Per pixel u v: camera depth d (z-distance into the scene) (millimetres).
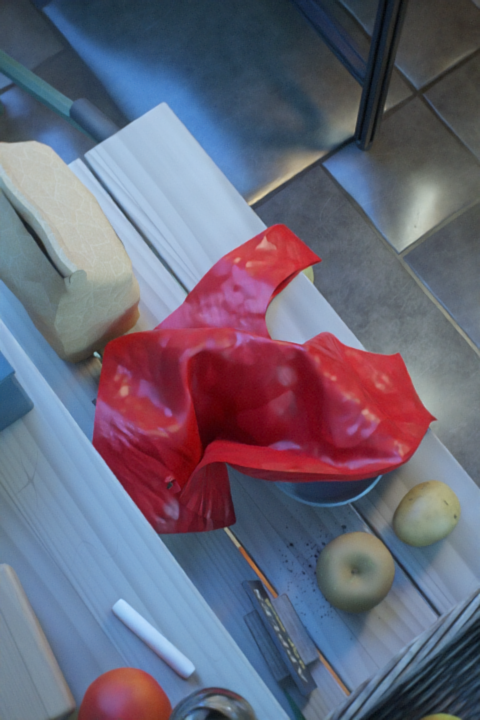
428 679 990
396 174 2076
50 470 786
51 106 1583
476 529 1038
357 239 2041
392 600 1021
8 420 782
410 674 932
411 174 2076
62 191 977
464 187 2068
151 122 1153
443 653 1001
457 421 1948
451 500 1008
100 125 1512
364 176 2075
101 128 1509
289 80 2129
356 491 1028
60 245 901
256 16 2167
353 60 1897
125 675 711
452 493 1015
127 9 2172
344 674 1004
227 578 1027
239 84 2127
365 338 1990
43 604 761
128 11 2171
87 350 1050
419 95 2122
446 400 1958
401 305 2006
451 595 1022
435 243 2038
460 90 2122
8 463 787
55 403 799
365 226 2048
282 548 1034
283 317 1095
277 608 1007
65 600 762
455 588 1024
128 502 779
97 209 991
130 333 1091
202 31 2158
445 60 2139
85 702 707
